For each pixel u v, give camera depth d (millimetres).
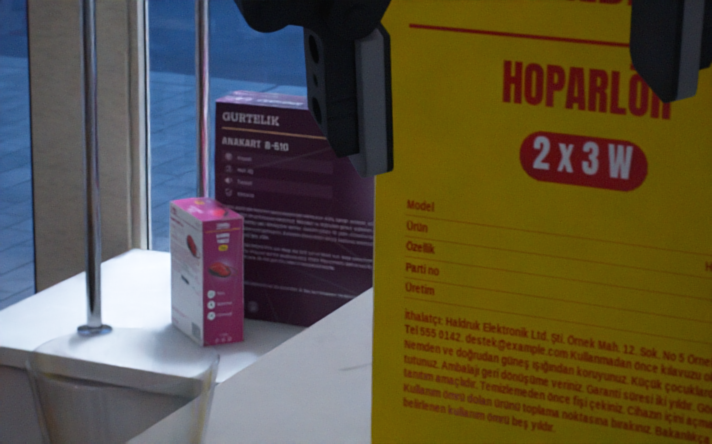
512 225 583
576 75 564
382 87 431
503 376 595
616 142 564
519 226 582
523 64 570
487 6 571
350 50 427
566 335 584
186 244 2362
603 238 572
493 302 591
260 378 797
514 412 596
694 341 567
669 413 575
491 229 586
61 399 2343
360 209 2363
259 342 2370
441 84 582
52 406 2351
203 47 2554
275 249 2418
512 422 597
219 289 2340
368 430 743
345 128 439
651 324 571
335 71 429
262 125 2386
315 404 769
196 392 2249
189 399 2270
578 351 583
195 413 758
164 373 2262
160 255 2721
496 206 584
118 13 2685
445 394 605
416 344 605
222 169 2420
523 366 592
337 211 2375
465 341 598
